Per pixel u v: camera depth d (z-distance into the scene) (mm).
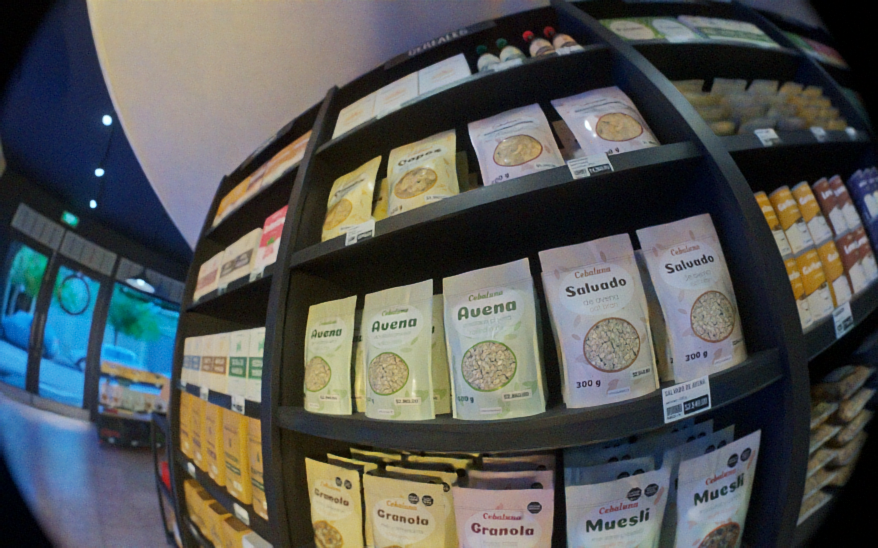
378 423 338
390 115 583
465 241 514
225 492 444
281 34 657
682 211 372
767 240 166
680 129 294
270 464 372
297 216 586
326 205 707
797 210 156
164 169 1076
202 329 911
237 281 648
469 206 388
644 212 421
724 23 260
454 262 597
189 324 856
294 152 812
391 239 494
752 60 232
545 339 621
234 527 426
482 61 566
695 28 314
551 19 573
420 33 746
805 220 152
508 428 271
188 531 476
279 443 403
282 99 925
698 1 295
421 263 594
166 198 1297
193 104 797
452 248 537
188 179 1209
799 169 194
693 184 311
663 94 288
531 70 482
